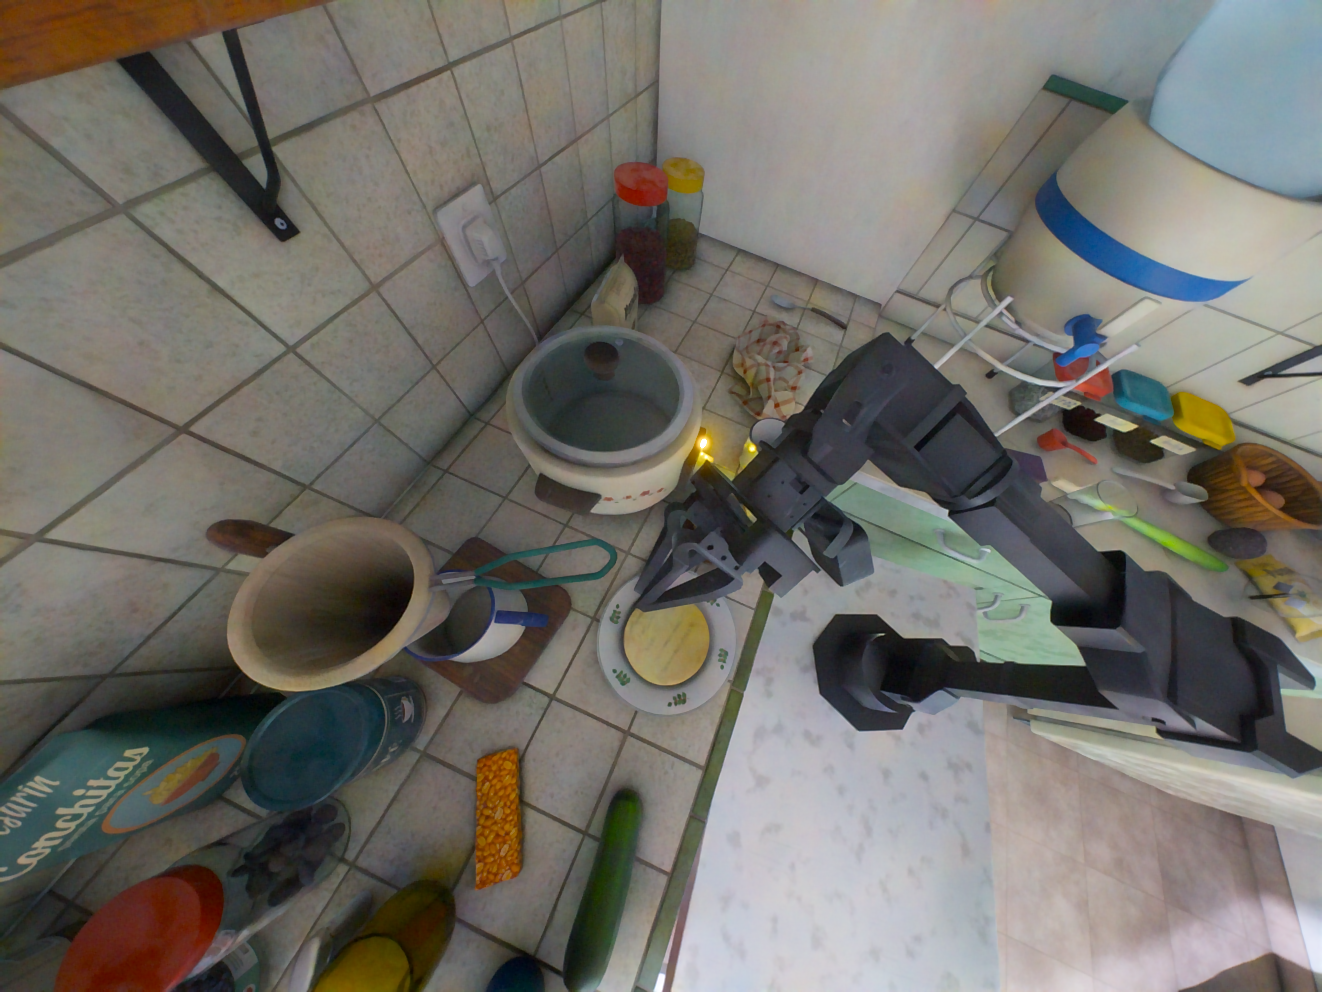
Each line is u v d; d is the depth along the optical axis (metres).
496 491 0.504
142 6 0.122
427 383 0.448
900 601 0.670
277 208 0.261
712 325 0.701
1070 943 1.086
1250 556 0.625
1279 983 1.112
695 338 0.681
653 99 0.638
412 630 0.213
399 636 0.208
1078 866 1.170
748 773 0.527
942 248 0.674
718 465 0.571
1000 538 0.203
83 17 0.114
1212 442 0.624
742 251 0.815
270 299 0.281
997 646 1.163
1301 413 0.674
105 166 0.197
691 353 0.663
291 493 0.354
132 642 0.290
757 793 0.519
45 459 0.218
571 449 0.357
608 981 0.325
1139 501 0.682
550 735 0.396
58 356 0.208
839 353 0.716
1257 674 0.209
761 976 0.442
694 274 0.759
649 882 0.357
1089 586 0.204
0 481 0.207
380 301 0.357
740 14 0.535
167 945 0.223
